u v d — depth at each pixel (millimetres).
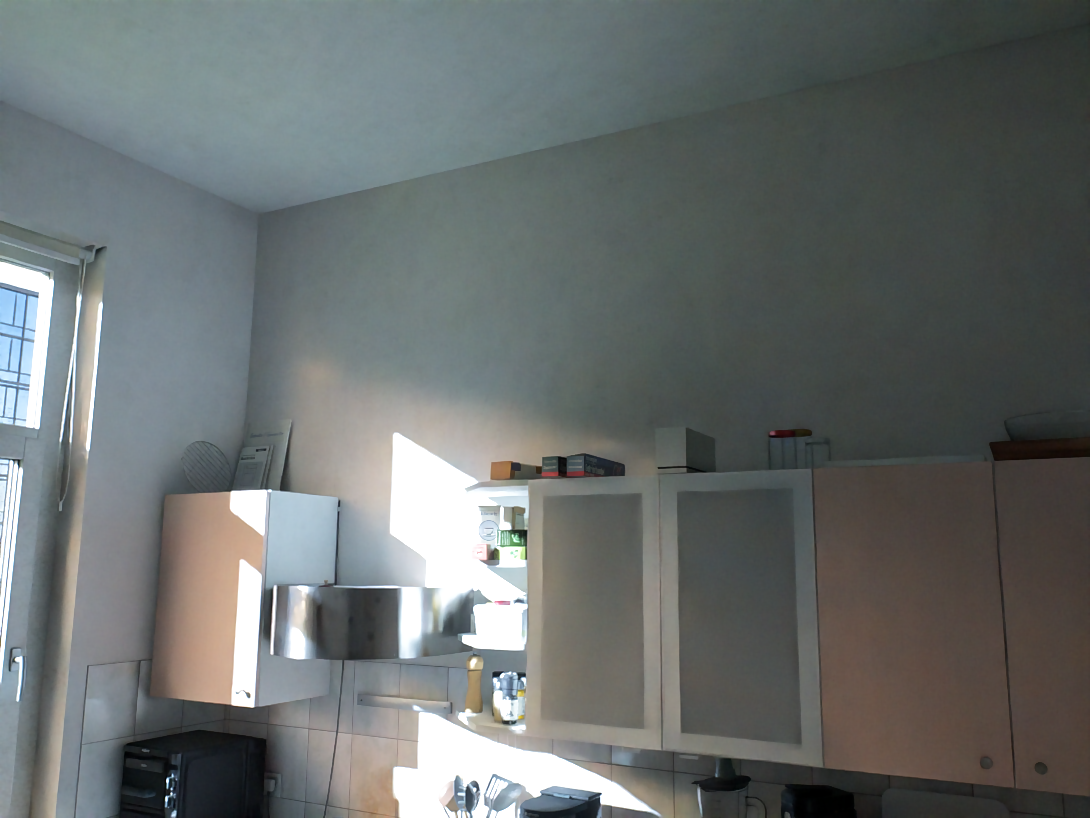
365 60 2711
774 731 2253
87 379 3207
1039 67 2539
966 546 2114
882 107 2726
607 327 3047
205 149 3304
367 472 3429
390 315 3489
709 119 2985
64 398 3219
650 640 2435
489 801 2908
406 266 3488
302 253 3754
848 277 2699
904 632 2148
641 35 2571
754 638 2309
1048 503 2049
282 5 2448
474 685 2853
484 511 2844
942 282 2574
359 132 3163
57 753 2994
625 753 2796
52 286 3212
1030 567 2047
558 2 2424
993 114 2577
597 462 2642
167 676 3246
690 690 2366
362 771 3234
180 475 3468
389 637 2825
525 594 2928
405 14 2483
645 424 2932
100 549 3159
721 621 2354
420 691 3171
